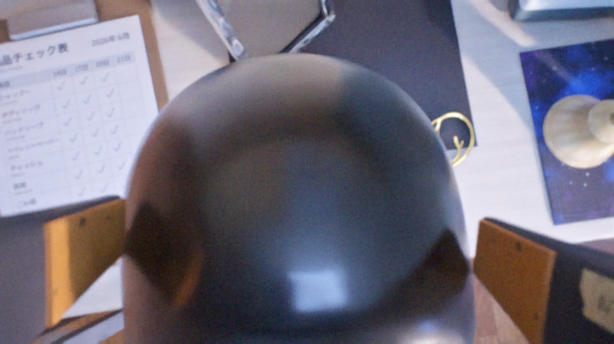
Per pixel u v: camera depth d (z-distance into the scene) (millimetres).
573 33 503
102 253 96
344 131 100
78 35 502
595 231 479
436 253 95
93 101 493
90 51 500
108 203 98
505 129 492
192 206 94
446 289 94
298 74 111
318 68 114
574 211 478
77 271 85
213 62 503
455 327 93
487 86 497
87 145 488
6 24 505
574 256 74
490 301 1296
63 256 80
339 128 100
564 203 479
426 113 492
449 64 498
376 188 94
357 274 84
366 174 95
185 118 109
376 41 502
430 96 494
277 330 80
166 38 506
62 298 81
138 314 95
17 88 495
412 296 87
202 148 100
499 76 498
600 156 472
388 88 120
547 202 483
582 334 69
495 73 499
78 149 487
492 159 488
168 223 95
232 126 100
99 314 1300
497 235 98
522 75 498
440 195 106
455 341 93
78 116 491
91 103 493
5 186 483
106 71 497
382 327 83
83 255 87
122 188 482
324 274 83
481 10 507
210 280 85
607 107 433
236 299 82
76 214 84
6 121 491
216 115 104
